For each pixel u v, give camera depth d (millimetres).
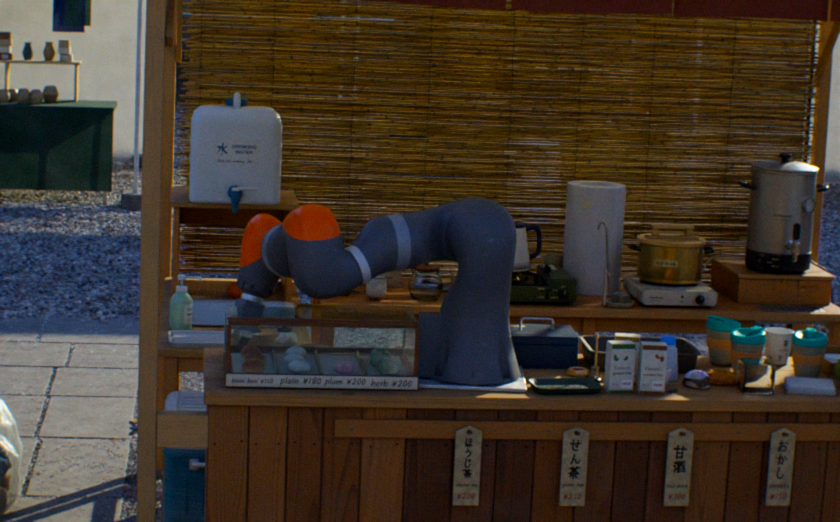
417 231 4504
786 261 6538
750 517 4641
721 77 6787
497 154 6745
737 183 6866
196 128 6147
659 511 4611
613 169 6803
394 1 4297
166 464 5136
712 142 6825
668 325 6401
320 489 4507
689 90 6781
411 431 4491
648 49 6740
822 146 6890
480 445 4504
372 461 4506
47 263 10876
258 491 4488
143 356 4400
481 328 4578
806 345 4771
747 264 6630
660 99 6775
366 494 4519
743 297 6547
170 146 6622
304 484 4497
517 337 4815
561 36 6696
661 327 6399
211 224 6674
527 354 4824
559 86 6726
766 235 6545
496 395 4517
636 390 4629
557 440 4550
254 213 6655
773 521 4650
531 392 4563
